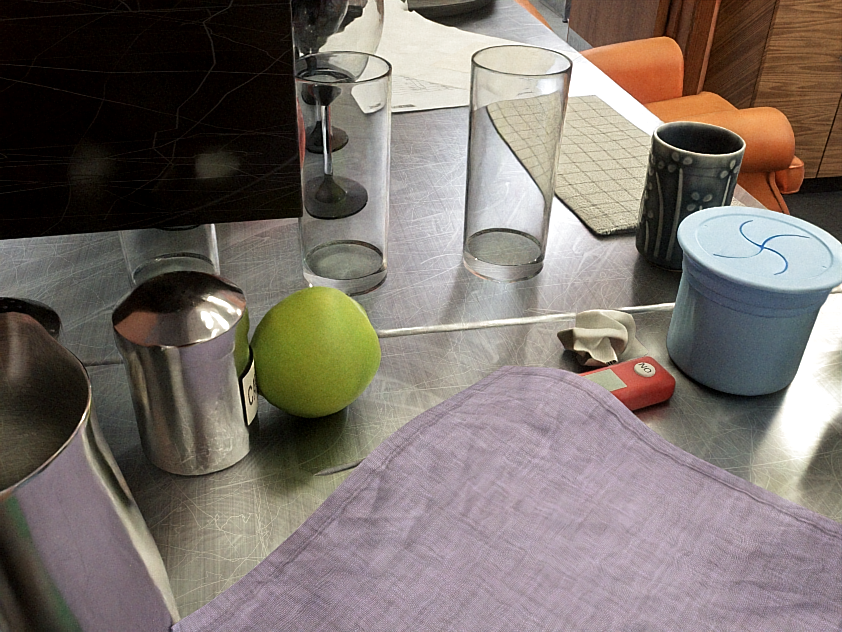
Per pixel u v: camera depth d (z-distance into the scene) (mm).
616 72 2301
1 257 578
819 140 2629
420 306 538
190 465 400
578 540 372
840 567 365
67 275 560
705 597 350
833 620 341
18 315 290
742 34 2523
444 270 577
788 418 452
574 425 424
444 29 1094
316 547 367
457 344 504
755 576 360
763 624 339
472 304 541
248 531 378
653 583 353
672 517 388
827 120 2591
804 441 437
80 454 245
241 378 394
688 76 2751
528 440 418
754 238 459
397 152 749
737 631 337
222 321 370
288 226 626
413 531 374
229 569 359
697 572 361
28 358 293
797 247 452
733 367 455
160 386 372
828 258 442
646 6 2853
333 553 363
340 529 375
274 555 365
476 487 397
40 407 300
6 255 581
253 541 373
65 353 275
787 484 410
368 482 395
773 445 434
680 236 456
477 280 566
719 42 2655
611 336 478
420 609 339
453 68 955
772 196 1984
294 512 388
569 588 350
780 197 1989
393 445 411
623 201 666
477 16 1168
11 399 298
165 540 372
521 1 1827
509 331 516
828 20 2390
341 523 377
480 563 360
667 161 536
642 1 2881
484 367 485
